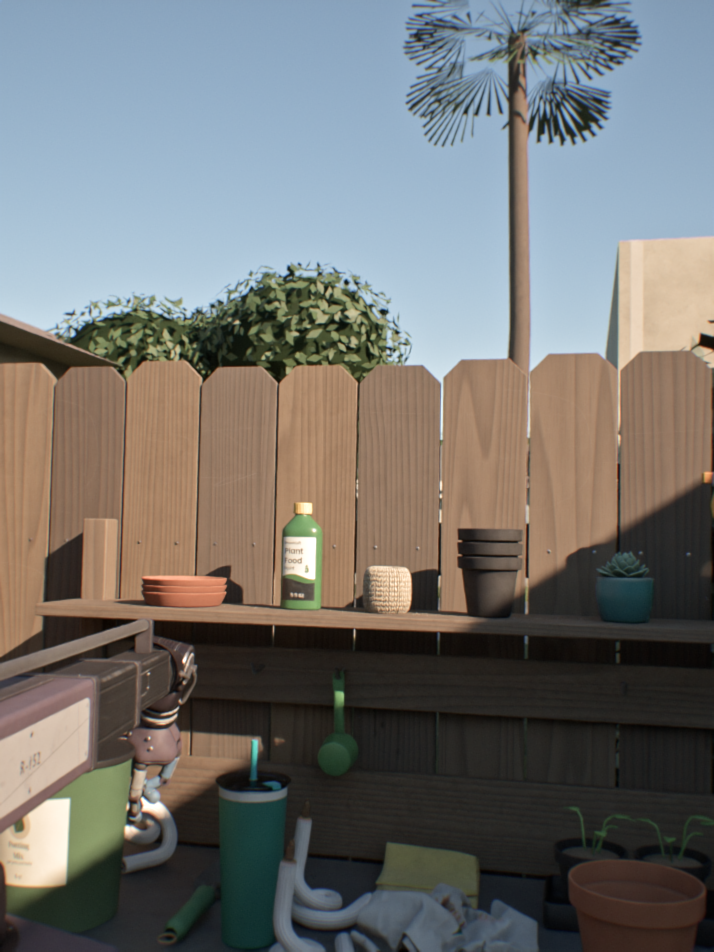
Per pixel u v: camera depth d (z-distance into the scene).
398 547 1.709
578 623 1.462
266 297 8.539
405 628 1.507
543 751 1.633
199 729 1.771
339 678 1.623
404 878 1.511
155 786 1.582
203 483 1.797
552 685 1.588
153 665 1.333
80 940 0.760
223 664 1.715
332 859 1.702
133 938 1.302
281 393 1.773
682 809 1.533
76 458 1.857
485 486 1.681
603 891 1.214
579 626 1.449
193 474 1.802
